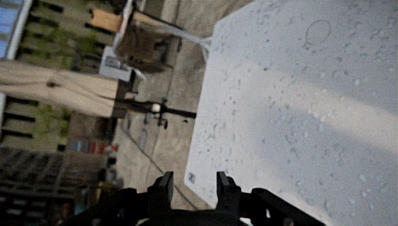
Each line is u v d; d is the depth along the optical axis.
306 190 0.412
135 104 1.598
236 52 0.726
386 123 0.309
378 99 0.326
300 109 0.464
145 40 3.257
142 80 5.466
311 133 0.429
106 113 1.415
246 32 0.697
